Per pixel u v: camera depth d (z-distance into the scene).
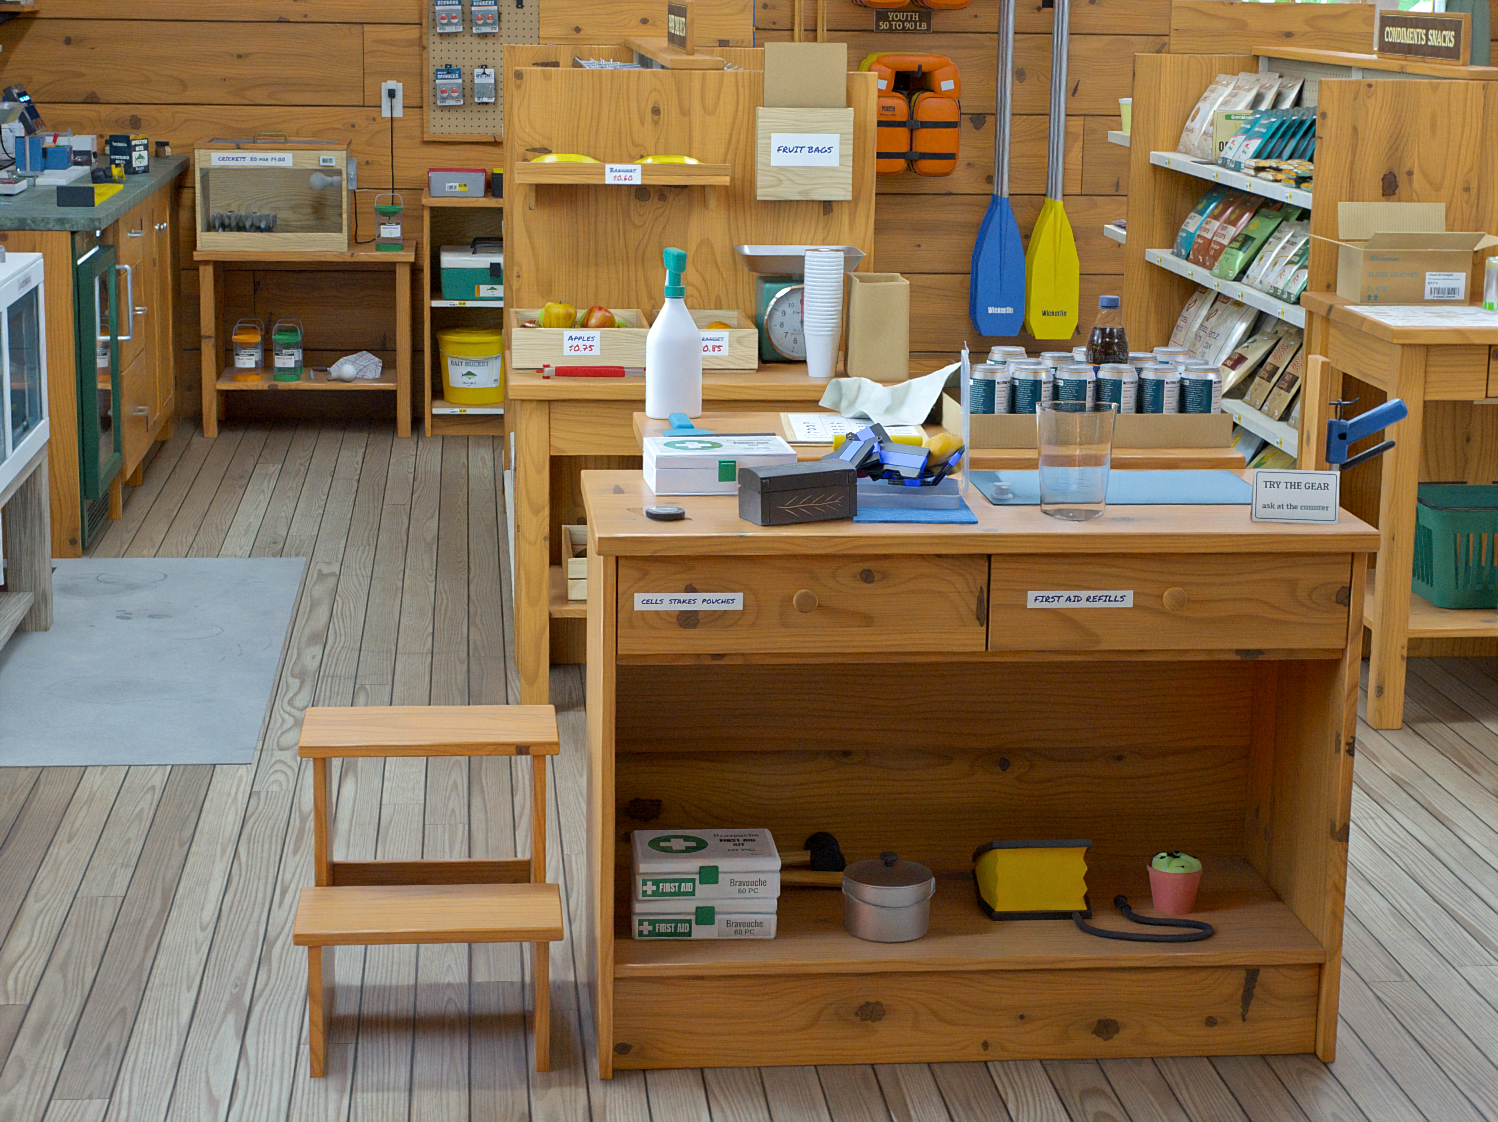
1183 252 7.797
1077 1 9.693
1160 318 8.146
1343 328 6.171
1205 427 4.445
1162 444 4.443
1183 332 7.993
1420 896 4.843
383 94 9.512
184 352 9.629
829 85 6.103
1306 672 4.160
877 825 4.428
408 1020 4.195
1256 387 7.213
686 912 4.051
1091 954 4.033
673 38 6.666
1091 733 4.432
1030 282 9.755
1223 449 4.440
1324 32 8.022
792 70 6.089
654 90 6.098
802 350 6.033
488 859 4.318
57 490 7.324
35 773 5.429
